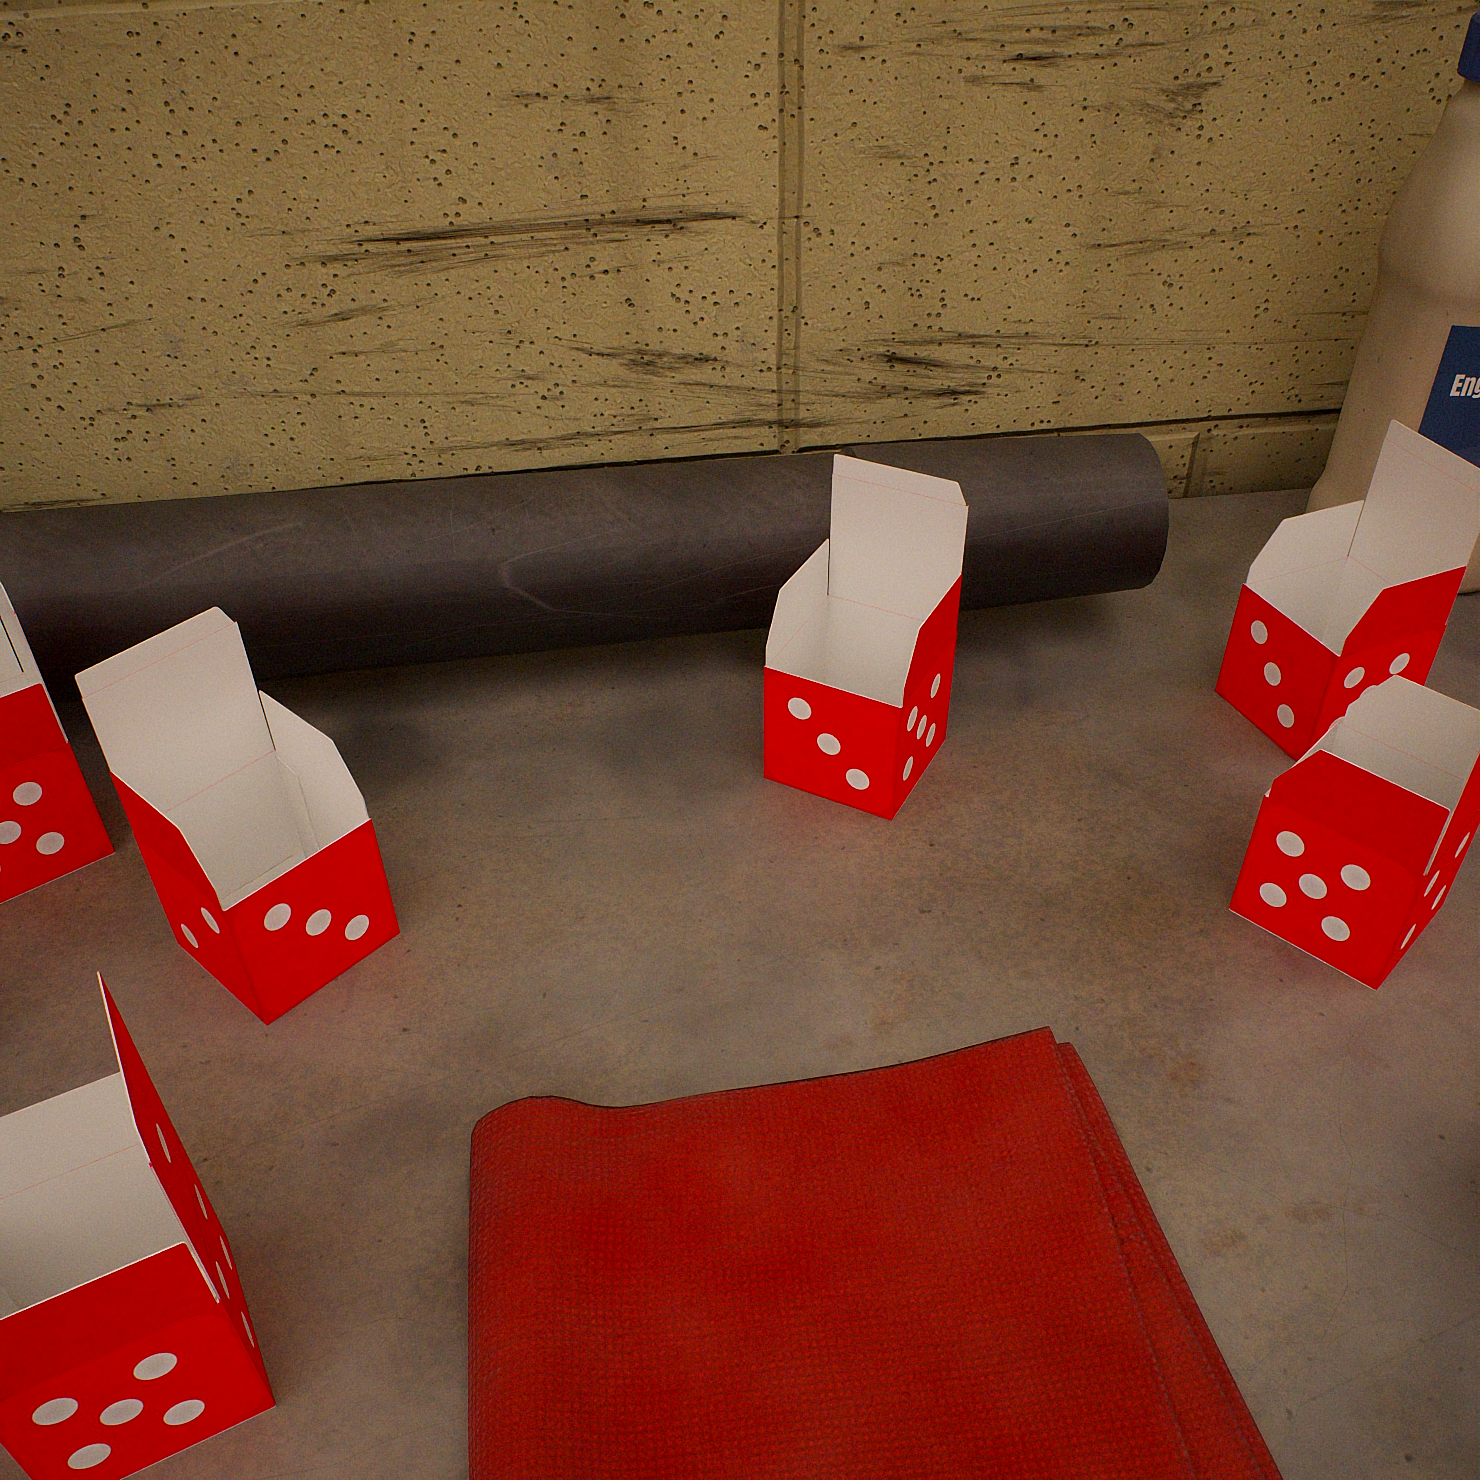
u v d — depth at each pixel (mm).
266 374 559
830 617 503
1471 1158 367
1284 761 499
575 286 555
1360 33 535
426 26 486
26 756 429
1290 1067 392
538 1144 355
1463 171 476
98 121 489
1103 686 536
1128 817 476
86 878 458
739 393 596
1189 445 646
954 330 592
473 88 502
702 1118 371
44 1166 308
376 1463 308
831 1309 331
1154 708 525
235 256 527
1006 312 590
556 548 490
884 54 515
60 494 578
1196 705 526
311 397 568
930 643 453
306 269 534
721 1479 300
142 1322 278
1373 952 407
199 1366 296
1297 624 479
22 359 539
